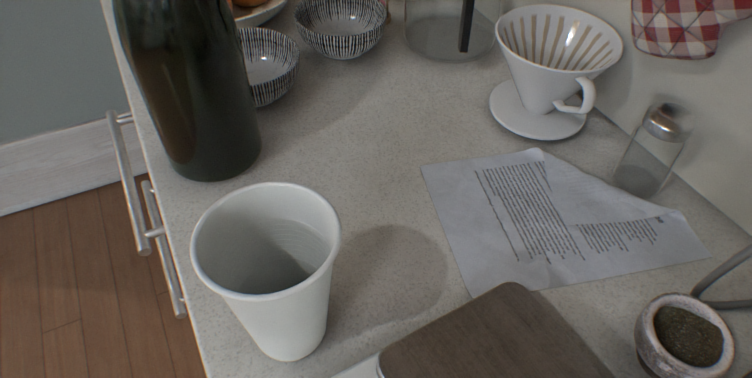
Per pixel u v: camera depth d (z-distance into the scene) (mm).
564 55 514
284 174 465
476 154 492
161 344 1277
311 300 287
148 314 1330
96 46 1336
